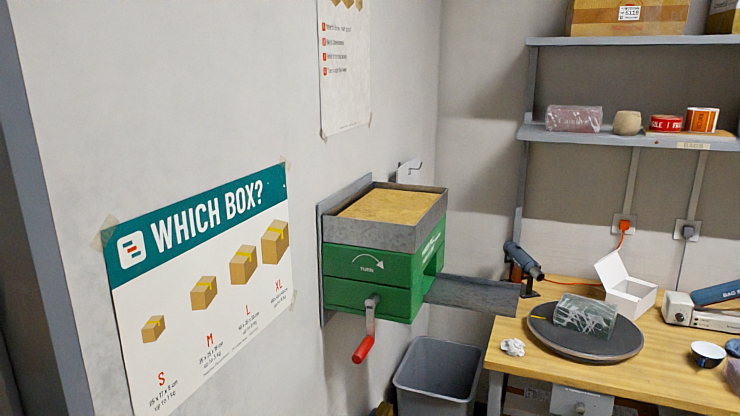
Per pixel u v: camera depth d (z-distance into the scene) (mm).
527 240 2122
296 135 971
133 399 637
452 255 2266
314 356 1167
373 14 1287
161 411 689
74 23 508
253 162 841
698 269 1917
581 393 1443
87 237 550
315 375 1184
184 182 687
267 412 981
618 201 1948
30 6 465
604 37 1560
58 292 524
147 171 622
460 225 2210
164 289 669
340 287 1125
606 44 1564
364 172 1349
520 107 1975
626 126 1646
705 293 1665
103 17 539
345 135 1199
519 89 1957
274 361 986
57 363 532
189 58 670
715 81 1723
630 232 1957
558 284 2023
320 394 1226
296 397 1098
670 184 1866
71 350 546
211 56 712
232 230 802
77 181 531
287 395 1056
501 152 2053
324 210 1108
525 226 2108
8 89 454
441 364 2012
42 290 507
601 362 1503
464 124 2073
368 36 1265
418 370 2033
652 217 1921
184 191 689
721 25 1531
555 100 1922
